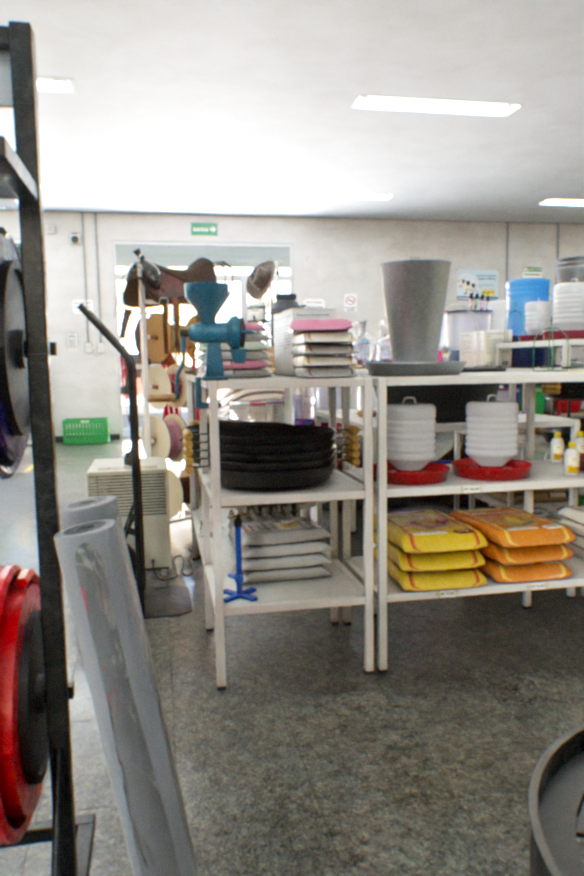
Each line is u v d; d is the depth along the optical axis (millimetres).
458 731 1911
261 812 1581
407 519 2513
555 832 452
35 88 989
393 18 4045
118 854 1453
